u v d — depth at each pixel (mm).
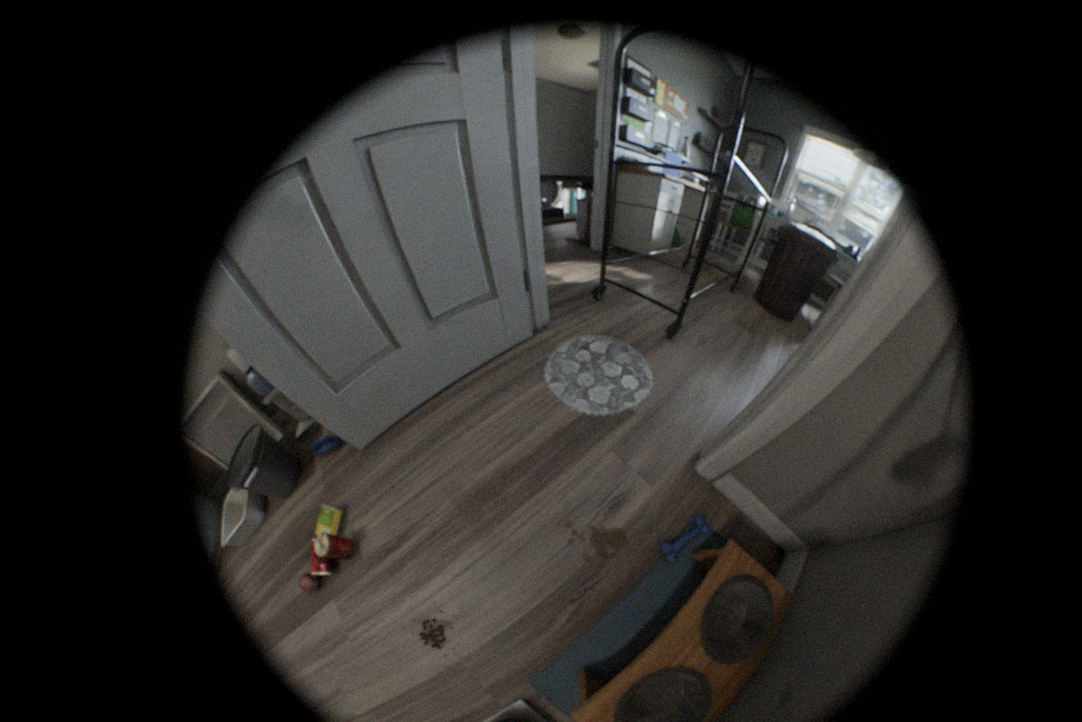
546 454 636
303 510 441
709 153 1301
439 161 263
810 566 327
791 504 385
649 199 1174
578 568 468
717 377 833
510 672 309
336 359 390
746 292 1467
